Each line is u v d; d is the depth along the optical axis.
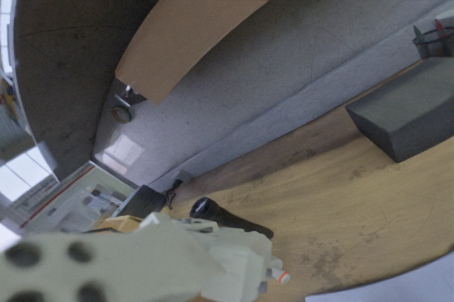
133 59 0.237
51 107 0.289
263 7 0.245
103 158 0.850
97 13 0.177
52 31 0.139
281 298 0.099
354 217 0.137
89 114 0.495
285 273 0.115
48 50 0.165
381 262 0.076
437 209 0.073
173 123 0.529
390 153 0.144
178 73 0.249
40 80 0.201
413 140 0.116
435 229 0.062
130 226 0.133
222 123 0.489
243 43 0.315
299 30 0.267
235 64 0.356
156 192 0.668
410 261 0.059
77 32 0.184
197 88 0.422
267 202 0.267
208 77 0.393
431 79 0.103
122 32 0.279
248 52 0.329
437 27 0.094
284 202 0.240
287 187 0.266
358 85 0.292
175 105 0.476
